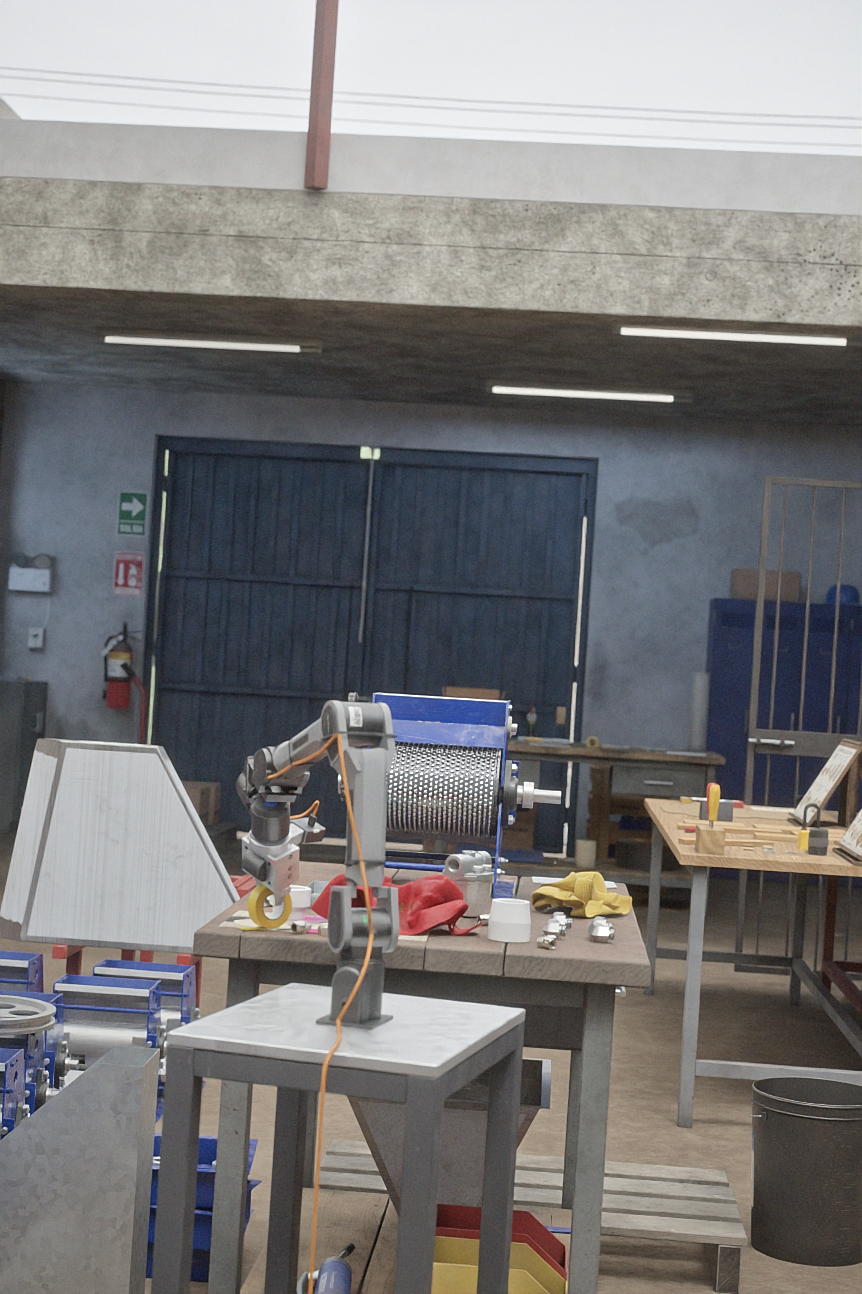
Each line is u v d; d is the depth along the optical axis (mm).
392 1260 3588
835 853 5988
